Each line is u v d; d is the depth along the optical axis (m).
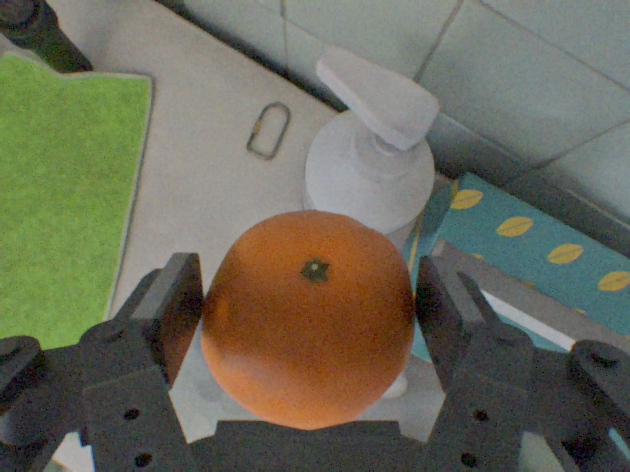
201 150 0.351
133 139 0.346
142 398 0.068
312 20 0.306
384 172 0.189
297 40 0.342
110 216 0.336
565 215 0.358
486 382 0.073
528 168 0.325
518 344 0.091
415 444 0.069
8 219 0.328
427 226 0.302
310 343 0.114
